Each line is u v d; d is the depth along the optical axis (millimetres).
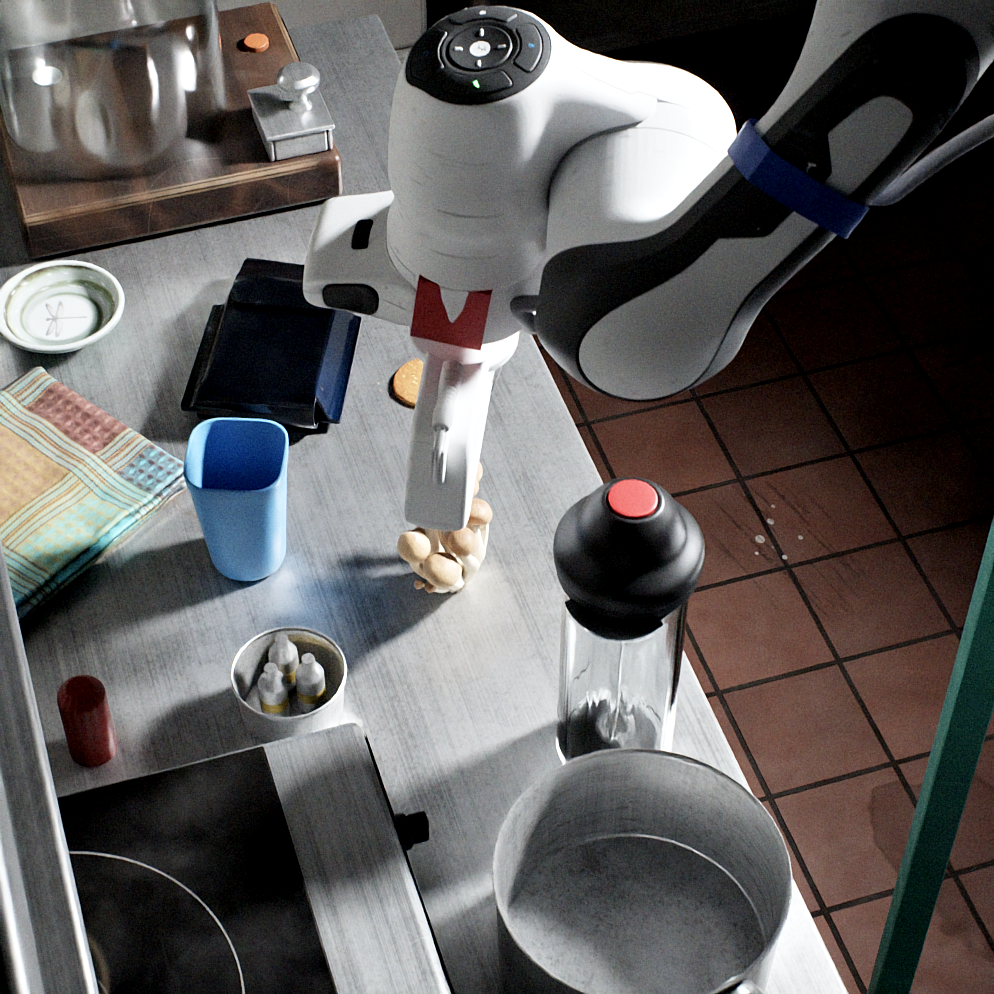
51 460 1464
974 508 2655
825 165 938
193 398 1503
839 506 2658
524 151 1037
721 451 2722
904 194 990
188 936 1151
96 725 1278
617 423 2756
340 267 1138
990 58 927
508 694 1342
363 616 1385
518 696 1341
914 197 3060
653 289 989
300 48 1801
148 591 1400
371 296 1136
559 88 1026
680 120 1050
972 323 2882
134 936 1151
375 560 1417
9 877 280
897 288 2929
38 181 1613
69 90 1689
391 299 1134
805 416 2764
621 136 1043
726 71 3262
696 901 1236
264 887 1171
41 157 1632
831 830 2336
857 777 2383
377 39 1809
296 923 1156
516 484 1463
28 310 1569
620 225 1006
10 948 271
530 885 1244
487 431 1497
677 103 1056
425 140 1034
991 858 2311
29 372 1515
